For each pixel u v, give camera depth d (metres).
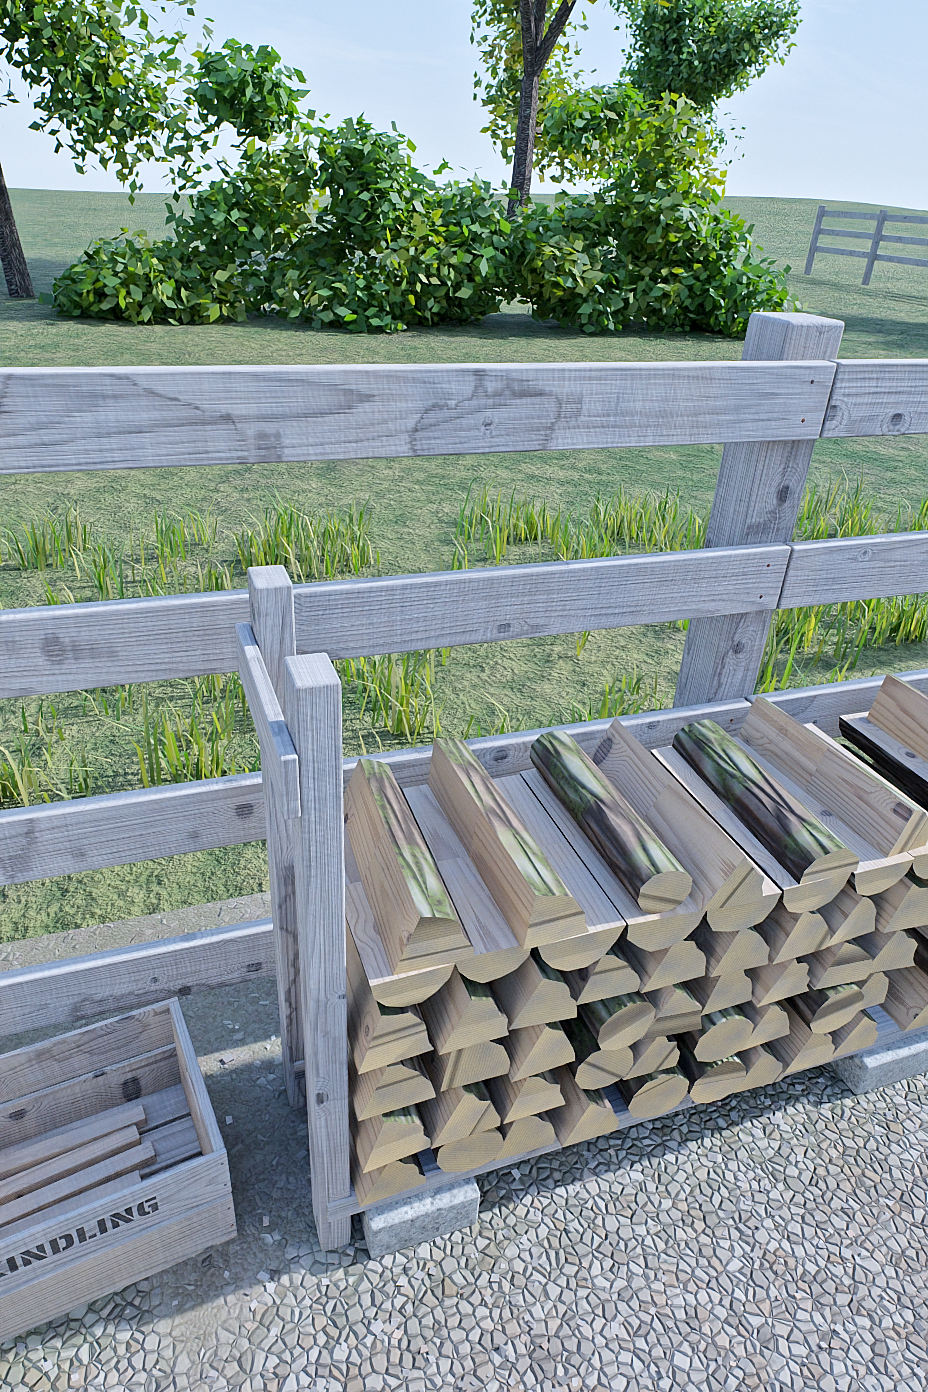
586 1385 1.257
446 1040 1.203
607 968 1.274
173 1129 1.555
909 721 1.651
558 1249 1.417
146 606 1.223
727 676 1.712
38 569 3.749
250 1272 1.365
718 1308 1.354
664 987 1.352
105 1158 1.495
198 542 4.148
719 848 1.253
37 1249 1.210
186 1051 1.448
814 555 1.593
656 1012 1.354
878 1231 1.468
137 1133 1.520
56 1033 1.723
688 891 1.234
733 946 1.333
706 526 4.390
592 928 1.206
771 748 1.585
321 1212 1.343
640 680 3.051
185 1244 1.359
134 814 1.376
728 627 1.651
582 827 1.348
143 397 1.093
